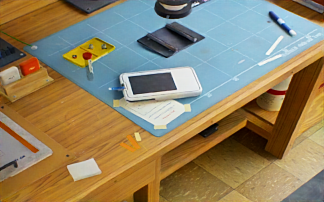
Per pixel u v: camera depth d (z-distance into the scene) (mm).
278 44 1607
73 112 1418
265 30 1651
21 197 1239
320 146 2442
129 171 1311
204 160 2380
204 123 1405
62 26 1656
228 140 2459
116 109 1423
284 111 2140
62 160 1297
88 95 1460
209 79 1503
